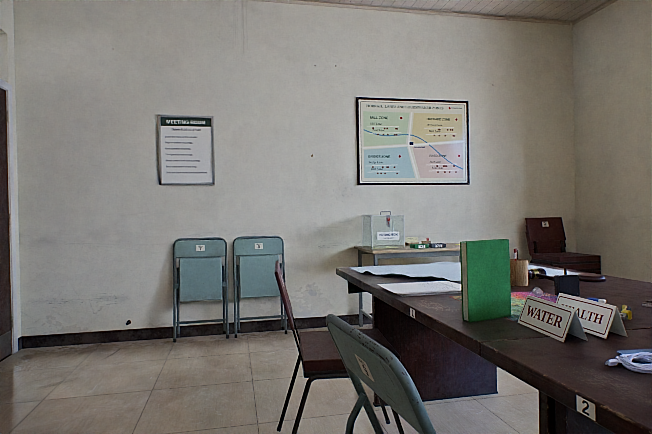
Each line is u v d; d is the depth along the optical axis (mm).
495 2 4250
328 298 4195
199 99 3951
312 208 4161
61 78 3726
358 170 4232
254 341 3758
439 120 4406
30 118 3681
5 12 3523
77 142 3753
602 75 4352
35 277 3693
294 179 4126
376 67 4281
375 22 4277
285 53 4104
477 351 1058
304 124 4142
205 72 3961
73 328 3753
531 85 4620
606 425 693
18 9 3659
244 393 2670
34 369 3161
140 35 3850
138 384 2844
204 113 3961
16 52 3658
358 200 4250
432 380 2520
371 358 919
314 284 4168
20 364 3275
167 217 3901
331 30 4190
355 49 4238
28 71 3676
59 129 3725
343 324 1048
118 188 3820
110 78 3803
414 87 4360
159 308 3891
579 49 4631
